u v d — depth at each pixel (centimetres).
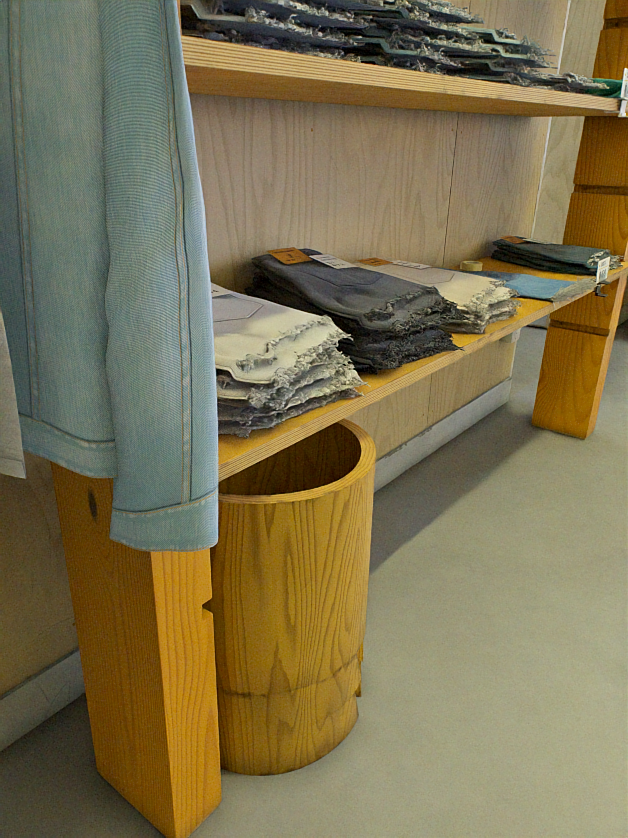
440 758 109.2
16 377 56.8
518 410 247.4
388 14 83.8
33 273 52.1
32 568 105.6
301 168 129.9
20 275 52.5
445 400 213.0
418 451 204.8
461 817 100.1
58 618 112.4
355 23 75.6
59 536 108.0
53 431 58.0
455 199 182.3
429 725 115.2
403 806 101.4
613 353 314.6
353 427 108.3
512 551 163.5
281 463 119.2
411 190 163.4
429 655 130.4
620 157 192.1
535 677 125.8
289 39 74.5
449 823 99.2
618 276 188.7
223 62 60.5
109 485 75.4
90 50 45.3
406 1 83.0
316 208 136.7
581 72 304.4
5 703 107.3
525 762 109.0
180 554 78.3
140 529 60.5
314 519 88.7
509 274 171.4
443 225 180.9
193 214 49.9
